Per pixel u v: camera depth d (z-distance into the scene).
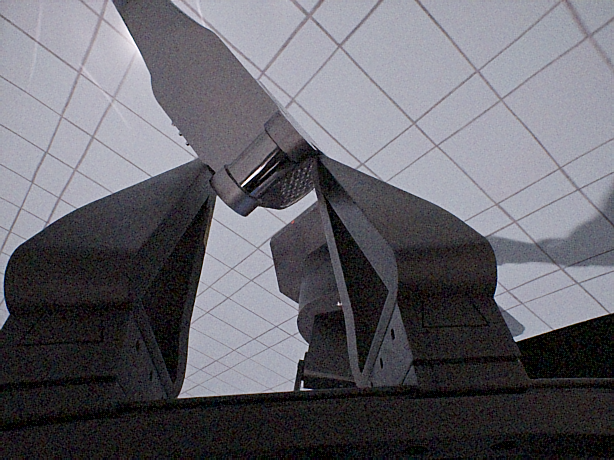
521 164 0.337
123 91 0.351
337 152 0.357
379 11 0.276
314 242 0.428
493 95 0.302
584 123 0.307
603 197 0.347
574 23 0.266
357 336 0.109
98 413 0.062
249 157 0.112
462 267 0.077
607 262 0.395
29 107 0.381
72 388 0.063
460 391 0.068
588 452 0.071
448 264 0.076
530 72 0.288
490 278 0.078
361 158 0.357
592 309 0.443
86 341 0.068
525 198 0.359
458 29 0.276
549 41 0.274
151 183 0.105
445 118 0.320
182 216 0.100
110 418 0.061
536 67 0.285
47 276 0.069
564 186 0.345
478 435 0.063
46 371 0.064
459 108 0.313
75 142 0.400
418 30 0.281
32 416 0.061
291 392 0.068
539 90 0.295
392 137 0.339
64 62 0.343
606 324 1.119
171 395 0.101
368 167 0.363
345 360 0.361
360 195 0.102
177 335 0.105
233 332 0.603
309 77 0.315
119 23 0.312
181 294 0.109
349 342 0.116
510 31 0.273
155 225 0.083
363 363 0.109
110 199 0.093
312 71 0.312
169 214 0.090
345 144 0.350
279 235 0.429
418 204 0.096
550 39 0.273
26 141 0.410
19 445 0.059
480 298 0.079
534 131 0.316
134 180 0.421
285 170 0.114
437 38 0.282
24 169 0.437
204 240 0.123
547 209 0.364
